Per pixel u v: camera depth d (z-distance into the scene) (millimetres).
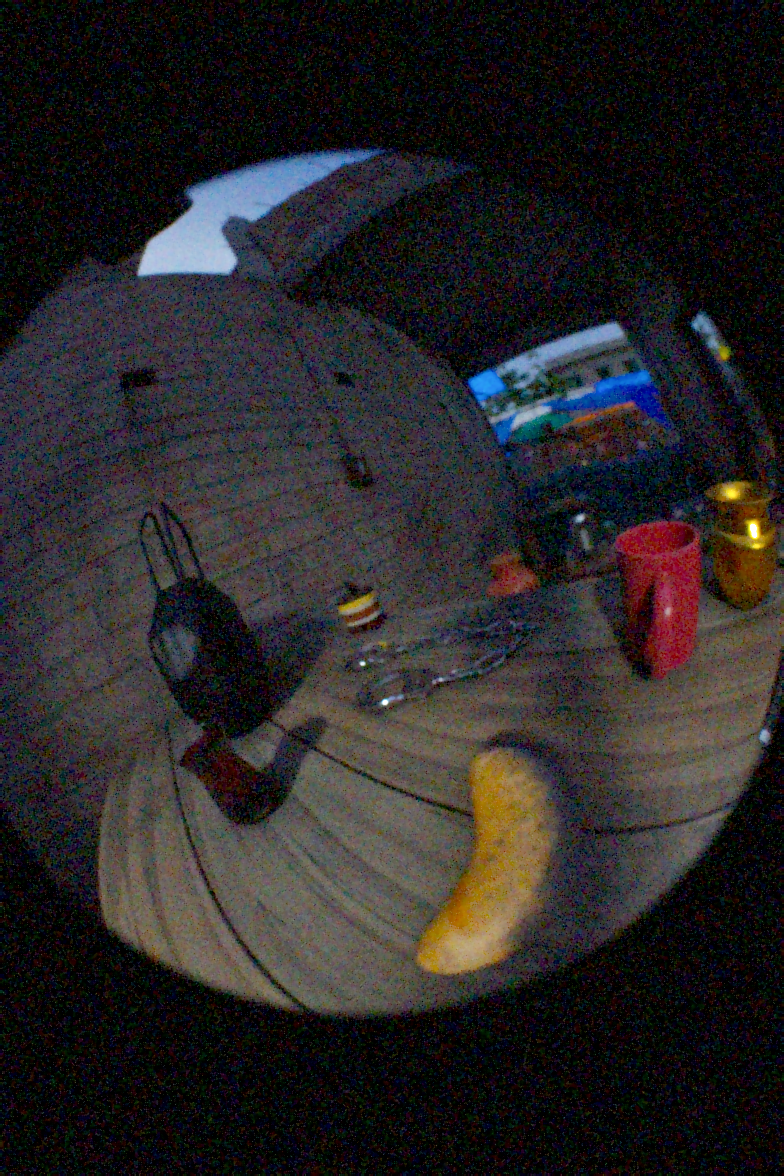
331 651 514
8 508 191
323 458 943
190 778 235
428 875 84
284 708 357
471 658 294
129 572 472
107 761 321
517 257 740
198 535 608
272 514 772
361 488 1053
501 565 1189
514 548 2424
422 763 178
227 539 663
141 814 161
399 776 174
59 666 299
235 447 705
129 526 477
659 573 103
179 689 264
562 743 129
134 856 90
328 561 885
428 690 260
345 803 162
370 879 91
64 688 295
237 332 723
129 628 455
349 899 78
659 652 90
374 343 1447
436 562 1332
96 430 389
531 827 64
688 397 684
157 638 265
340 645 526
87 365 302
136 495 493
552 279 914
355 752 220
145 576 501
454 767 161
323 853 118
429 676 276
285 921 61
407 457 1348
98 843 173
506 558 1284
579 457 7326
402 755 195
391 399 1382
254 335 780
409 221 441
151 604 502
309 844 128
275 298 883
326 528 900
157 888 61
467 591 1516
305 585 810
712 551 96
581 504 1954
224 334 679
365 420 1165
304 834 139
